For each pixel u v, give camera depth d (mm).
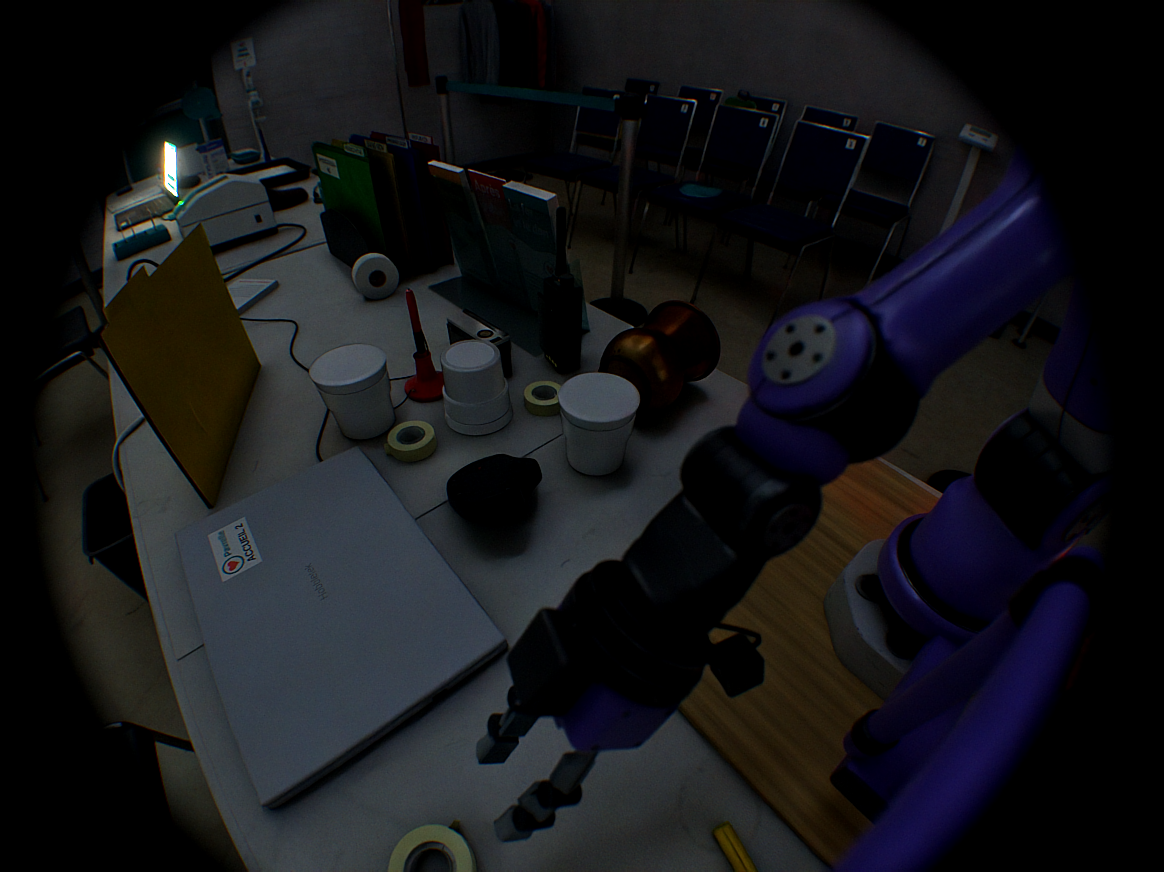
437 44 3535
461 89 2417
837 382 149
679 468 569
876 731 234
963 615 306
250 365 675
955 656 186
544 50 3587
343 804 315
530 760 344
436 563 444
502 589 449
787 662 389
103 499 1109
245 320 823
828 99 2724
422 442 566
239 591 414
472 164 3994
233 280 955
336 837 299
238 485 535
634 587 244
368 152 767
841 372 149
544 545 486
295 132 3243
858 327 150
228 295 626
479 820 314
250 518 475
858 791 248
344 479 518
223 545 449
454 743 351
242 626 390
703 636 209
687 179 3765
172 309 476
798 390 158
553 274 649
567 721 202
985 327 143
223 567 431
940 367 152
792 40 2674
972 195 2404
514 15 3278
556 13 3800
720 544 185
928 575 320
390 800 320
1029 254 130
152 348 431
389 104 3578
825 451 163
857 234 3022
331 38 3014
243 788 315
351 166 813
